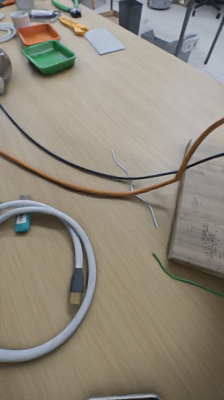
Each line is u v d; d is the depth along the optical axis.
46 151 0.267
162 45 1.746
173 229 0.202
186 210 0.202
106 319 0.166
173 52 1.878
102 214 0.219
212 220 0.196
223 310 0.169
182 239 0.186
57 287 0.180
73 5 0.588
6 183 0.243
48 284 0.182
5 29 0.489
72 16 0.535
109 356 0.154
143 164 0.256
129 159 0.261
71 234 0.200
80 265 0.180
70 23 0.499
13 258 0.195
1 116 0.313
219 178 0.223
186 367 0.149
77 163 0.259
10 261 0.193
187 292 0.176
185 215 0.199
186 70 0.380
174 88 0.348
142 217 0.216
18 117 0.311
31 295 0.177
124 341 0.158
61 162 0.260
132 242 0.201
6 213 0.205
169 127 0.294
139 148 0.272
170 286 0.179
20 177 0.248
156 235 0.205
